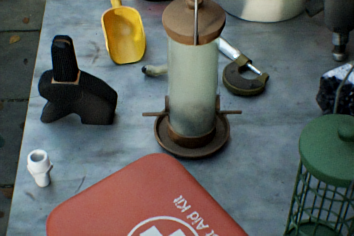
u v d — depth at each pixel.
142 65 1.041
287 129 0.946
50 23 1.115
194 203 0.756
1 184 1.935
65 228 0.737
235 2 1.095
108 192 0.769
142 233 0.731
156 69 1.011
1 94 2.188
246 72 1.028
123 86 1.009
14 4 2.522
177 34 0.767
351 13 0.980
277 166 0.900
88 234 0.731
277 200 0.861
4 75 2.251
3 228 1.829
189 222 0.739
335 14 0.983
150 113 0.908
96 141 0.933
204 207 0.752
